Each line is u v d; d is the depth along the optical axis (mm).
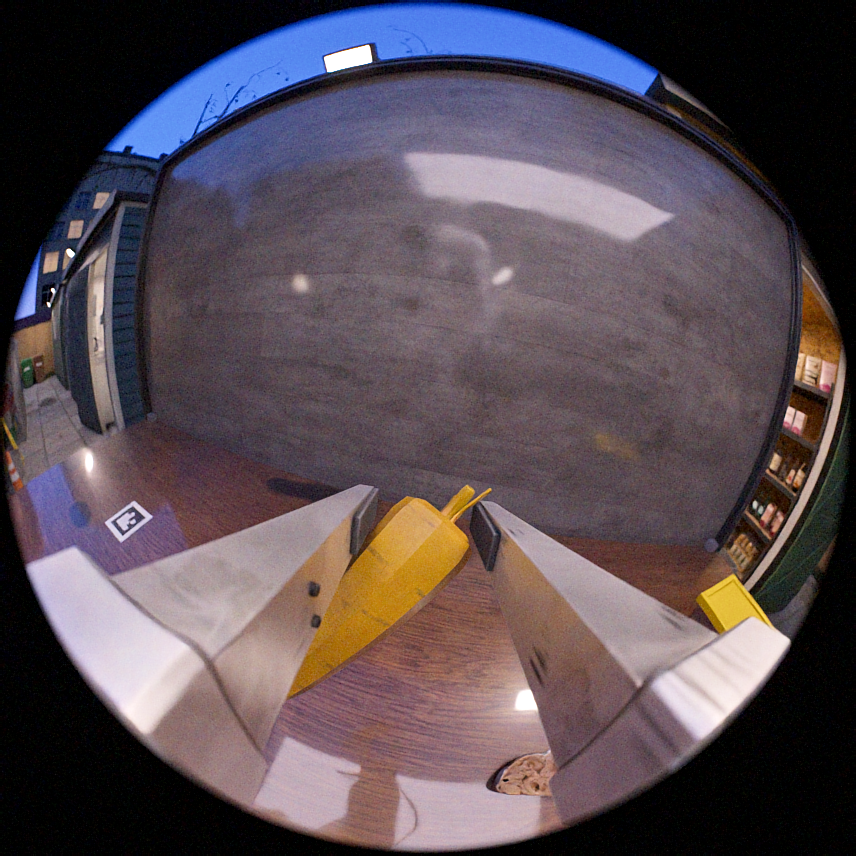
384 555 75
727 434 345
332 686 202
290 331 459
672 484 411
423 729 169
